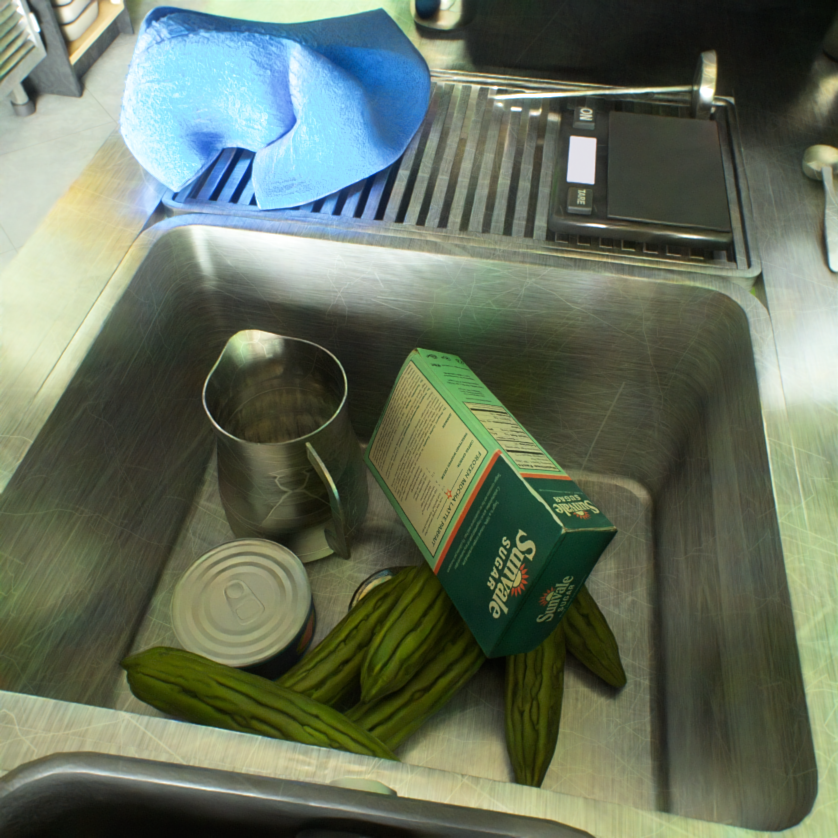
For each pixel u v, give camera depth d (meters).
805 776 0.269
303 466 0.442
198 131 0.453
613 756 0.443
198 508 0.541
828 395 0.367
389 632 0.421
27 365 0.368
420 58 0.551
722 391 0.424
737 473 0.381
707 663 0.385
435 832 0.154
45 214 1.814
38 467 0.349
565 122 0.488
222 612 0.453
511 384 0.503
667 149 0.467
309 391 0.508
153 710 0.454
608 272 0.418
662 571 0.496
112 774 0.153
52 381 0.363
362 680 0.411
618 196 0.436
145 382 0.443
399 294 0.456
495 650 0.387
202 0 2.534
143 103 0.428
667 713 0.442
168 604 0.496
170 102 0.433
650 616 0.495
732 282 0.415
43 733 0.263
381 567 0.515
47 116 2.079
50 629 0.380
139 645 0.478
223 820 0.172
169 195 0.455
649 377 0.476
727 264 0.427
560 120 0.493
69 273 0.412
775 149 0.498
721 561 0.386
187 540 0.525
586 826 0.248
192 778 0.152
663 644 0.470
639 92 0.511
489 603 0.390
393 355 0.500
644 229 0.424
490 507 0.393
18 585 0.347
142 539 0.471
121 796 0.167
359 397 0.541
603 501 0.551
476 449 0.406
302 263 0.449
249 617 0.451
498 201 0.460
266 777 0.153
